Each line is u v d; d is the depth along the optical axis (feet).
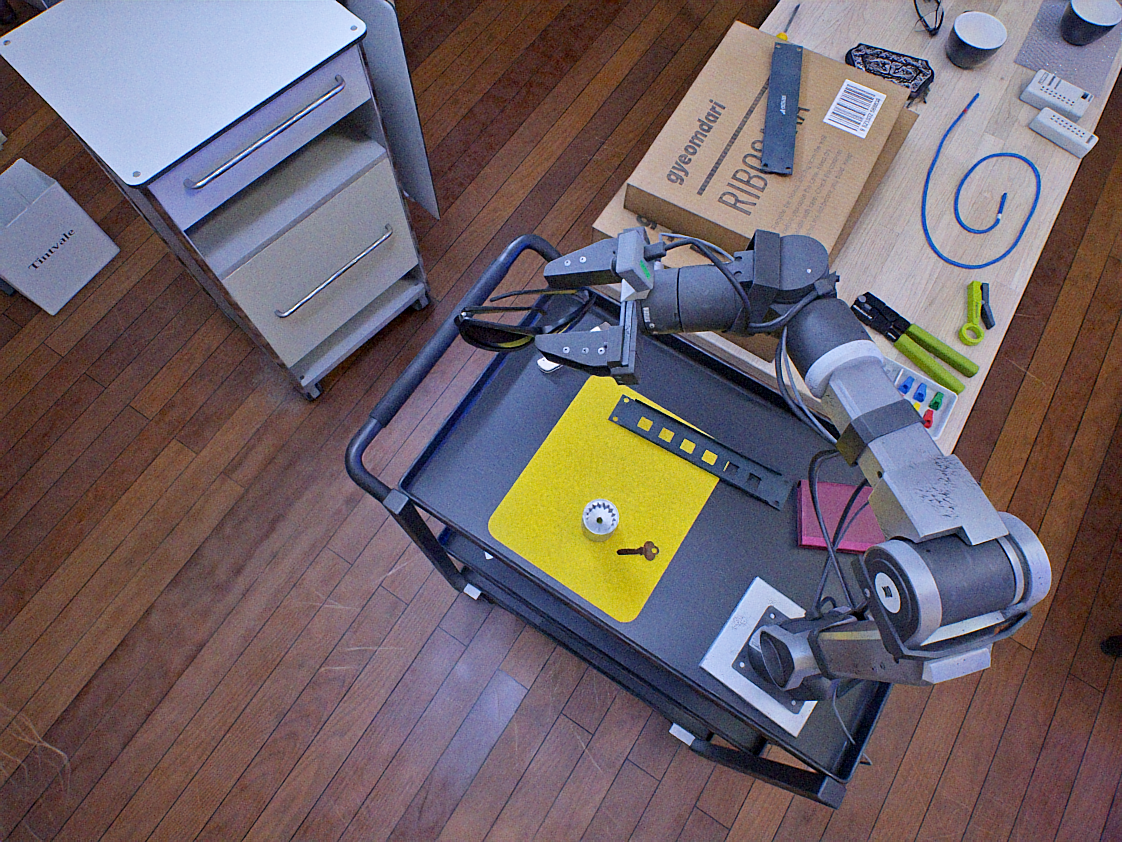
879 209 3.726
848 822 4.766
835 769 2.573
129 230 6.641
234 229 4.231
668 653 2.734
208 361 6.112
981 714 5.016
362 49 3.743
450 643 5.224
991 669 5.131
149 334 6.216
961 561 1.398
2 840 4.734
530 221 6.651
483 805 4.820
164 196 3.480
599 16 7.685
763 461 3.027
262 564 5.449
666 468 3.009
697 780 4.871
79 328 6.244
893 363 3.315
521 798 4.835
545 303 3.309
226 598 5.352
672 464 3.015
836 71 3.421
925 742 4.950
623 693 5.088
